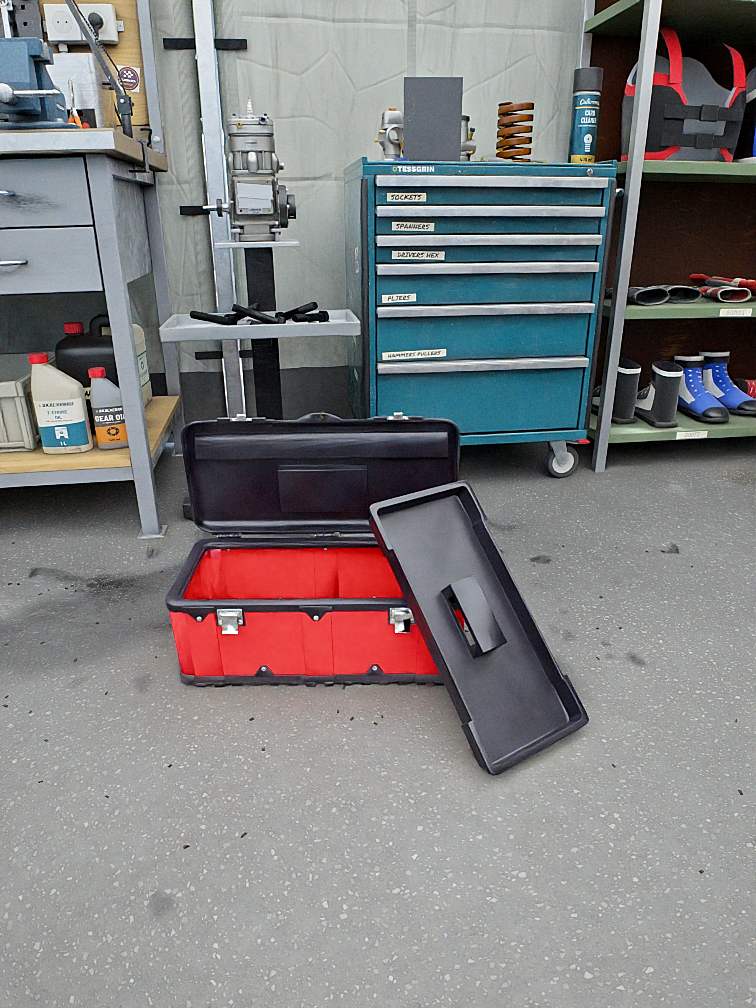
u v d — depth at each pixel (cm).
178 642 107.3
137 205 177.5
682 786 90.2
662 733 99.7
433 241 157.9
